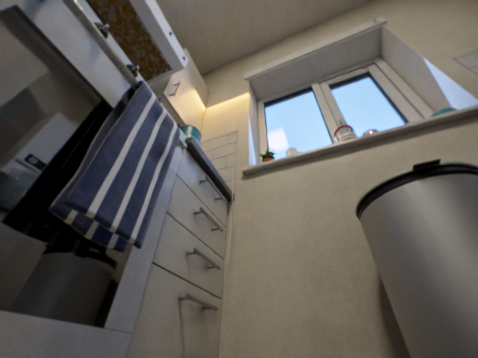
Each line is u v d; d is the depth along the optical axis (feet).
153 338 1.622
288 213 3.056
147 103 1.729
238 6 6.309
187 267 2.194
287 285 2.498
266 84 6.196
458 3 4.443
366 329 2.009
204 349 2.140
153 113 1.797
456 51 3.665
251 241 3.018
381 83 4.977
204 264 2.495
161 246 1.924
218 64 7.532
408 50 4.283
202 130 5.398
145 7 3.561
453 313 1.175
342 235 2.593
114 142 1.338
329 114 4.973
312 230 2.773
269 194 3.387
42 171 1.668
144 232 1.403
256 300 2.531
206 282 2.447
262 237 2.989
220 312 2.572
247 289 2.646
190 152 2.803
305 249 2.664
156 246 1.870
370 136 3.163
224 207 3.397
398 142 3.053
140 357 1.489
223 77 6.900
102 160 1.231
